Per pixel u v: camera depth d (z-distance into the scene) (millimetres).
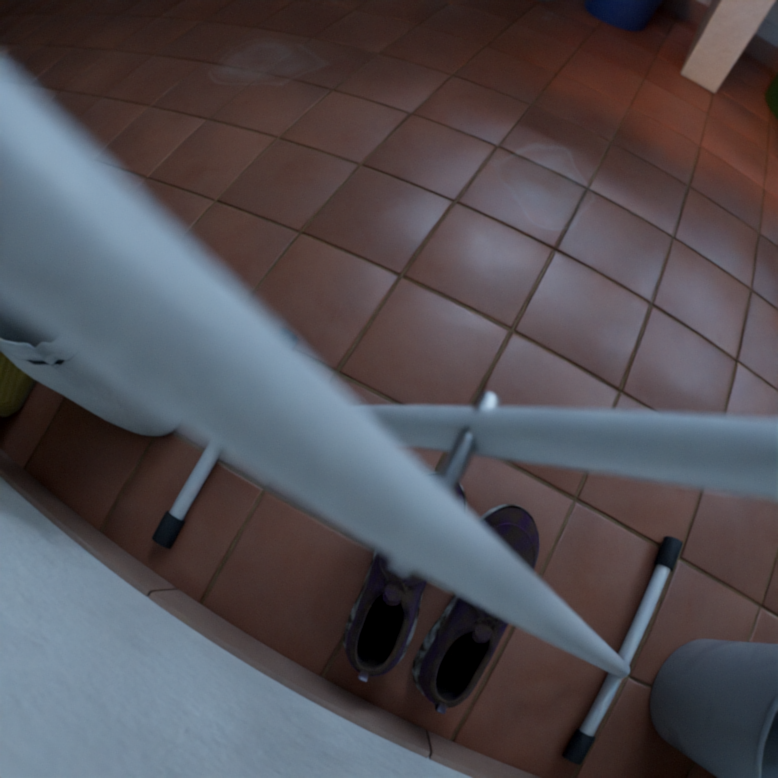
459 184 776
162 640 427
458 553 122
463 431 206
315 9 908
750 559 666
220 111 795
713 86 927
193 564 611
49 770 168
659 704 579
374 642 577
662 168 838
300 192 751
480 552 131
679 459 128
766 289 790
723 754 414
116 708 264
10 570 331
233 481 639
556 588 638
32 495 534
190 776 244
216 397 62
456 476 201
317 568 623
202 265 57
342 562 627
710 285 774
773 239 827
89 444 634
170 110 796
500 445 191
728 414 717
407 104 821
